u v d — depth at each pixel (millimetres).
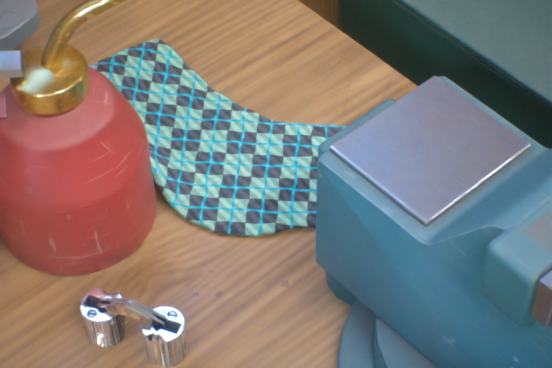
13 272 629
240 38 747
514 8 766
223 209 650
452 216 496
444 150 516
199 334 602
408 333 535
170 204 651
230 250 637
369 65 729
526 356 468
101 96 588
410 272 506
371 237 517
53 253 610
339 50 738
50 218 590
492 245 432
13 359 593
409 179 506
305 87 717
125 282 624
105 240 611
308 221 643
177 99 699
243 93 715
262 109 706
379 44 837
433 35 783
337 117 700
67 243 604
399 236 498
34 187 581
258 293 618
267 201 653
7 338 601
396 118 529
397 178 506
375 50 845
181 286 622
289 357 592
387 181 505
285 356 593
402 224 495
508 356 479
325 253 558
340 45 741
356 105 707
